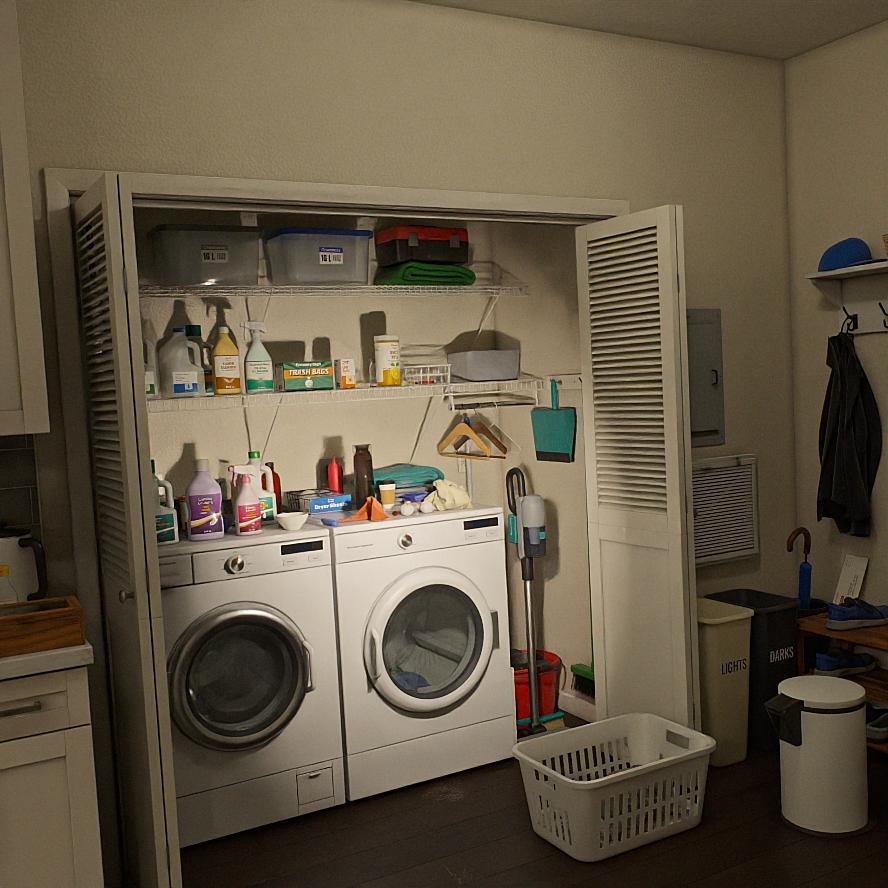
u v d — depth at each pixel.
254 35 2.950
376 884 2.867
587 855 2.917
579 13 3.385
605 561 3.652
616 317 3.511
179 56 2.845
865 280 3.760
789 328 4.103
